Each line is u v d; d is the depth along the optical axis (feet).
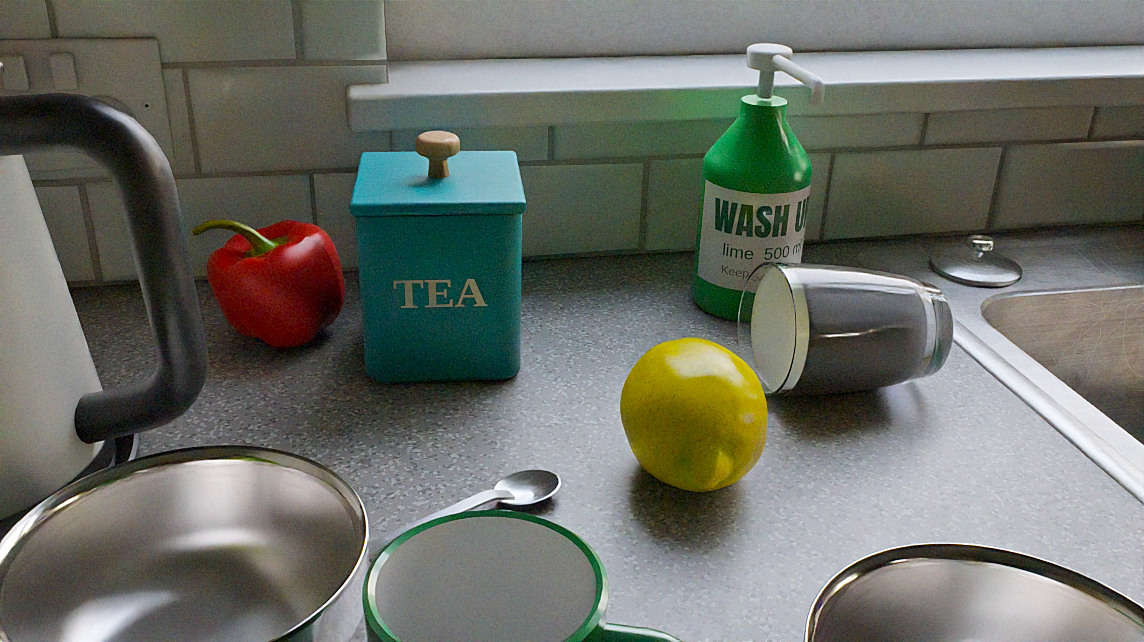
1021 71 2.713
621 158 2.631
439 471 1.849
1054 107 2.714
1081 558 1.681
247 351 2.225
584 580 1.195
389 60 2.644
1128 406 2.799
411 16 2.609
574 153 2.592
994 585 1.378
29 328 1.517
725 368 1.740
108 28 2.249
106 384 2.087
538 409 2.045
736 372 1.748
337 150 2.467
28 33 2.222
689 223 2.743
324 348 2.247
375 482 1.814
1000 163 2.870
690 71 2.618
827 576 1.624
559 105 2.431
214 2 2.272
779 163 2.265
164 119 2.324
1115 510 1.799
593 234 2.703
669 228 2.737
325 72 2.384
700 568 1.633
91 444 1.660
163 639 1.439
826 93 2.559
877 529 1.733
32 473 1.544
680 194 2.701
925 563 1.376
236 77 2.347
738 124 2.308
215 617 1.479
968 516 1.772
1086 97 2.717
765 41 2.830
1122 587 1.620
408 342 2.066
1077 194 2.960
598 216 2.684
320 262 2.186
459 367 2.102
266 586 1.533
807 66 2.703
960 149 2.823
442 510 1.691
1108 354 2.719
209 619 1.476
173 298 1.525
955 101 2.642
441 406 2.046
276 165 2.452
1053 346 2.672
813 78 2.042
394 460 1.876
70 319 1.630
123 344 2.239
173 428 1.950
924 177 2.833
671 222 2.730
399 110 2.358
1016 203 2.930
